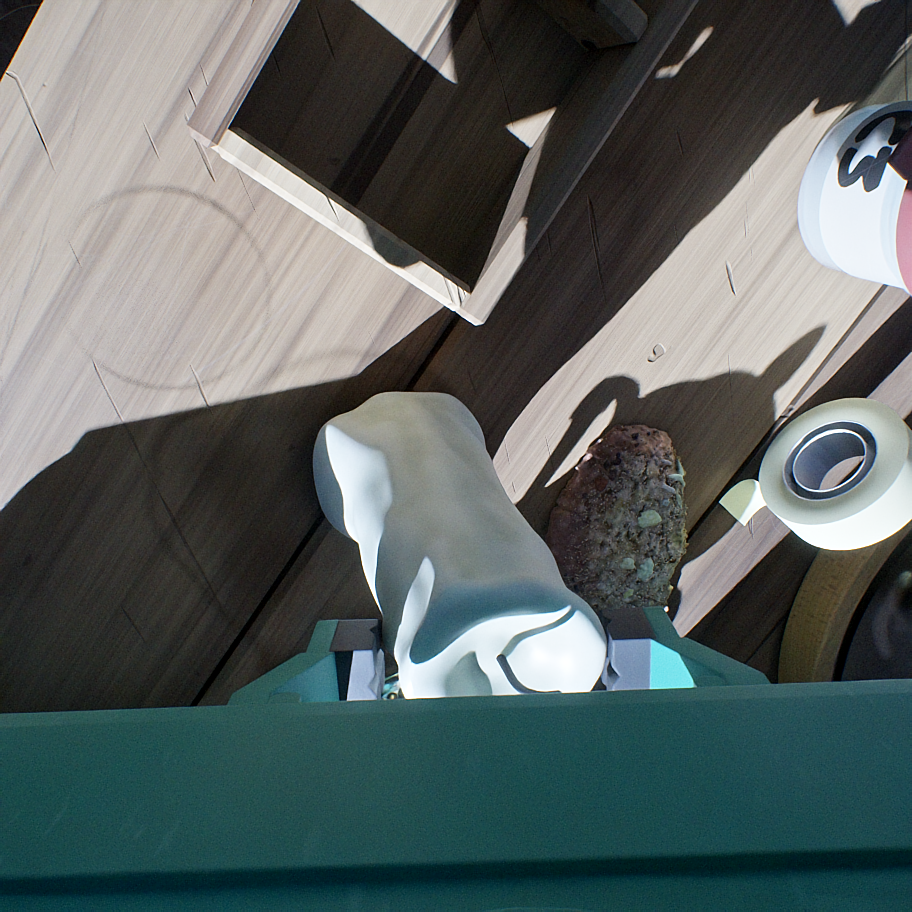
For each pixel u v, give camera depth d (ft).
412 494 0.652
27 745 0.403
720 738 0.379
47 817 0.351
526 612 0.519
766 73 0.812
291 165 0.608
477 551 0.559
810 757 0.363
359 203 0.718
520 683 0.523
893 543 1.033
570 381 0.886
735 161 0.840
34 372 0.718
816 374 1.001
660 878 0.311
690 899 0.300
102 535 0.796
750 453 1.027
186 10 0.644
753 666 1.164
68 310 0.706
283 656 0.918
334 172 0.701
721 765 0.361
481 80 0.707
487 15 0.688
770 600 1.120
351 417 0.780
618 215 0.825
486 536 0.579
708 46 0.783
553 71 0.723
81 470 0.765
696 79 0.793
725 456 0.994
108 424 0.755
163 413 0.766
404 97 0.694
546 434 0.904
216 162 0.694
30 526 0.772
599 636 0.541
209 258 0.724
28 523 0.770
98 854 0.328
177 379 0.758
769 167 0.855
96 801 0.360
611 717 0.399
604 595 0.974
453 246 0.759
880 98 0.862
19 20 2.873
